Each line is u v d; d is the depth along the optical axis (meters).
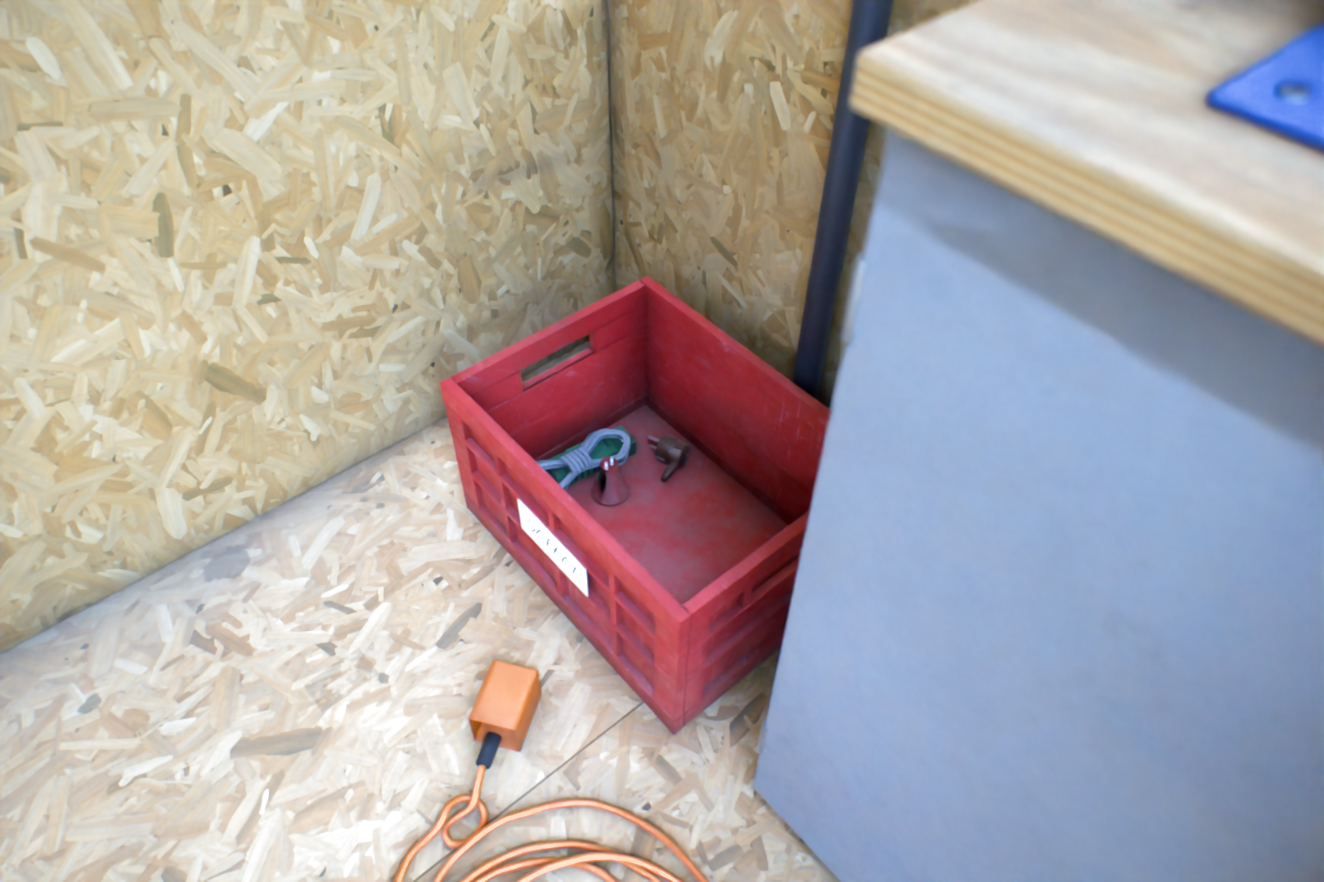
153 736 0.983
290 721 0.996
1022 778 0.533
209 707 1.006
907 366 0.446
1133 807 0.472
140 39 0.789
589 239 1.287
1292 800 0.393
